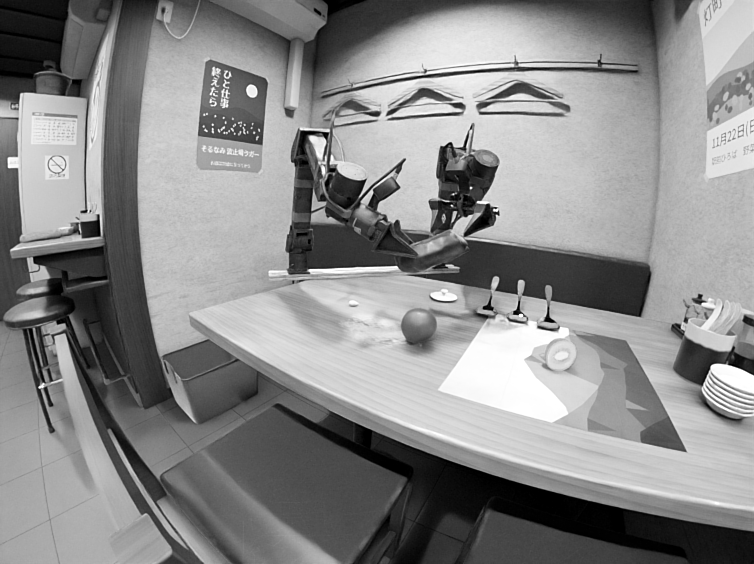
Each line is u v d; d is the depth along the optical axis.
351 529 0.377
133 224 0.977
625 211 0.957
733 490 0.125
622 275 0.952
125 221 0.943
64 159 1.188
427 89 1.329
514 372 0.408
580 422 0.278
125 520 0.092
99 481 0.107
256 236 1.607
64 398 0.971
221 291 1.455
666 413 0.258
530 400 0.334
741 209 0.371
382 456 0.556
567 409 0.306
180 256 1.215
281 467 0.501
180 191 1.152
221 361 1.461
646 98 0.790
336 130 1.677
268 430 0.605
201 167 1.216
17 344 1.271
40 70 1.335
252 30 1.207
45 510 0.457
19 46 0.963
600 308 1.024
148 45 0.803
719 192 0.454
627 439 0.233
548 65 0.976
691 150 0.579
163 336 1.177
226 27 1.078
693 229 0.589
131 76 0.795
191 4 0.884
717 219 0.467
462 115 1.270
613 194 0.974
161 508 0.372
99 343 1.571
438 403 0.341
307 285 0.855
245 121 1.362
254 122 1.413
